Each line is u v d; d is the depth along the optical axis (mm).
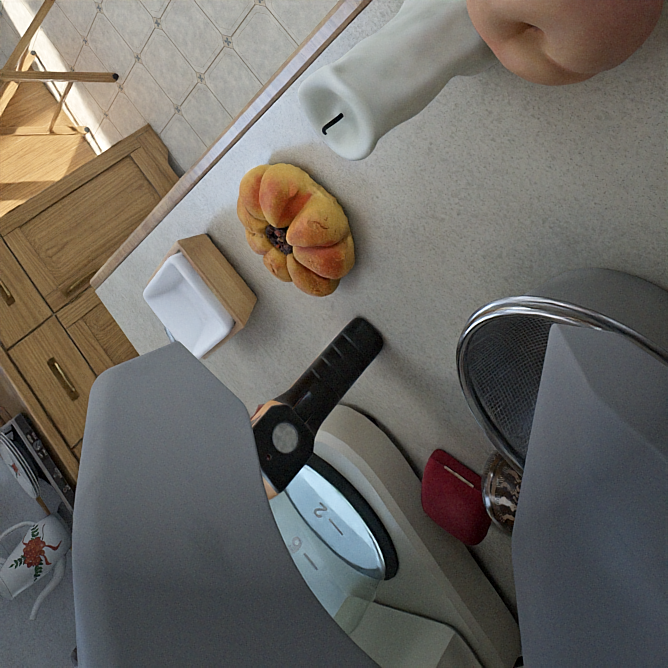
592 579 116
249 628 76
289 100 526
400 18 364
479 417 416
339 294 584
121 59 2558
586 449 117
